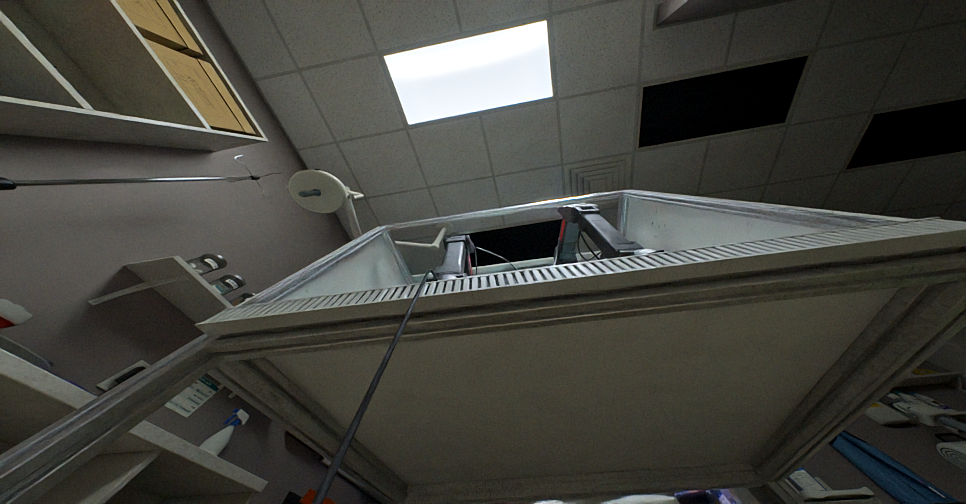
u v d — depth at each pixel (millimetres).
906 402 1529
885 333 355
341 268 731
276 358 400
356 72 1652
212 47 1443
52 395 502
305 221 1821
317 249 1869
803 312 353
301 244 1727
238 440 1088
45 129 738
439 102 1747
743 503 1954
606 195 963
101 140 896
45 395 496
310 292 595
